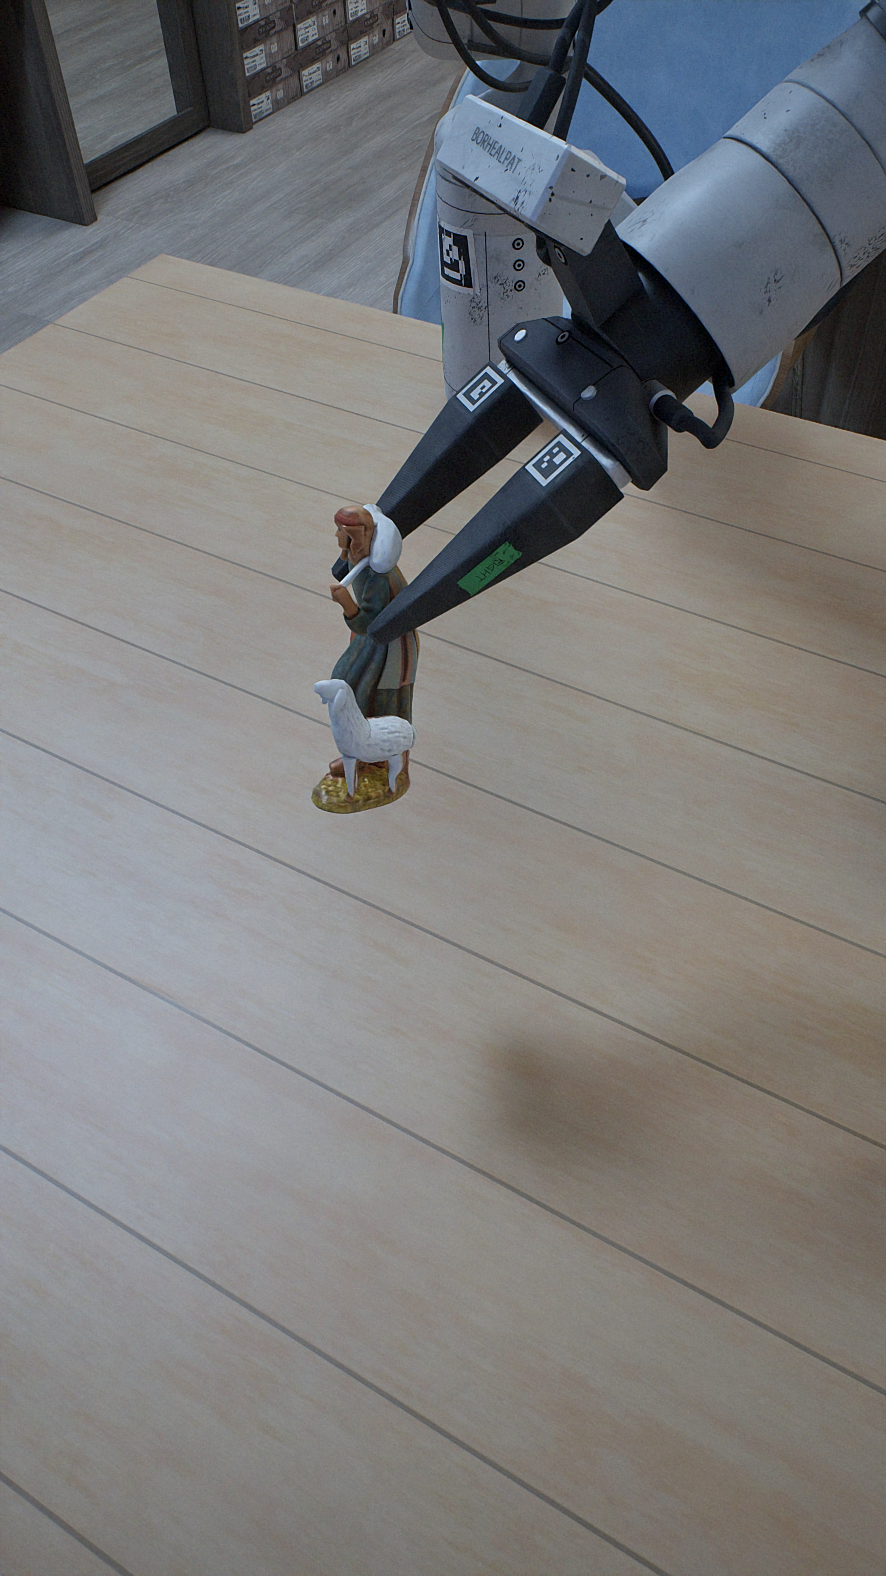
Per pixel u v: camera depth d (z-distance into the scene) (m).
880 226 0.440
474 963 0.625
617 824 0.682
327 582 0.835
